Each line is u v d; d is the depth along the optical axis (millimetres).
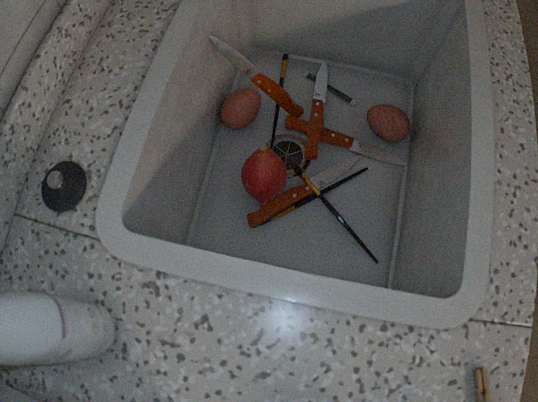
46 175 404
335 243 627
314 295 368
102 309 349
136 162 409
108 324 346
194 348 358
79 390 342
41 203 401
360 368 353
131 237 384
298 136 681
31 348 232
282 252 623
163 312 368
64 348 264
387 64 698
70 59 439
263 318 367
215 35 559
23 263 380
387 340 360
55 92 428
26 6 341
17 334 220
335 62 726
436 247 462
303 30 667
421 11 560
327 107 700
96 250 386
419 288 485
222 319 367
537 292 1244
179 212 571
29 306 238
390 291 368
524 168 414
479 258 377
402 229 619
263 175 585
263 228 634
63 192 395
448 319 359
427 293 449
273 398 345
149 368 352
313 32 667
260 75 602
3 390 303
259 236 630
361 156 670
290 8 624
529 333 357
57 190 396
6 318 216
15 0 320
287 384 349
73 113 435
